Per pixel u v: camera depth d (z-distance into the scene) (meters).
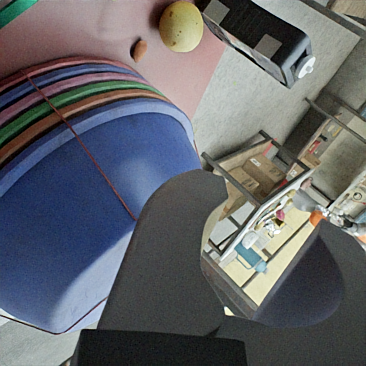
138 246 0.075
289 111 3.119
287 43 0.370
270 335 0.067
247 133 2.676
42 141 0.276
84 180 0.288
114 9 0.343
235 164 2.523
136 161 0.312
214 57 0.543
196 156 0.404
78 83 0.319
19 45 0.298
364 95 3.238
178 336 0.058
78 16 0.320
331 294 0.094
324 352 0.068
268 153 3.707
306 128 3.698
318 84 3.191
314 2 1.552
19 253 0.286
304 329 0.071
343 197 3.258
